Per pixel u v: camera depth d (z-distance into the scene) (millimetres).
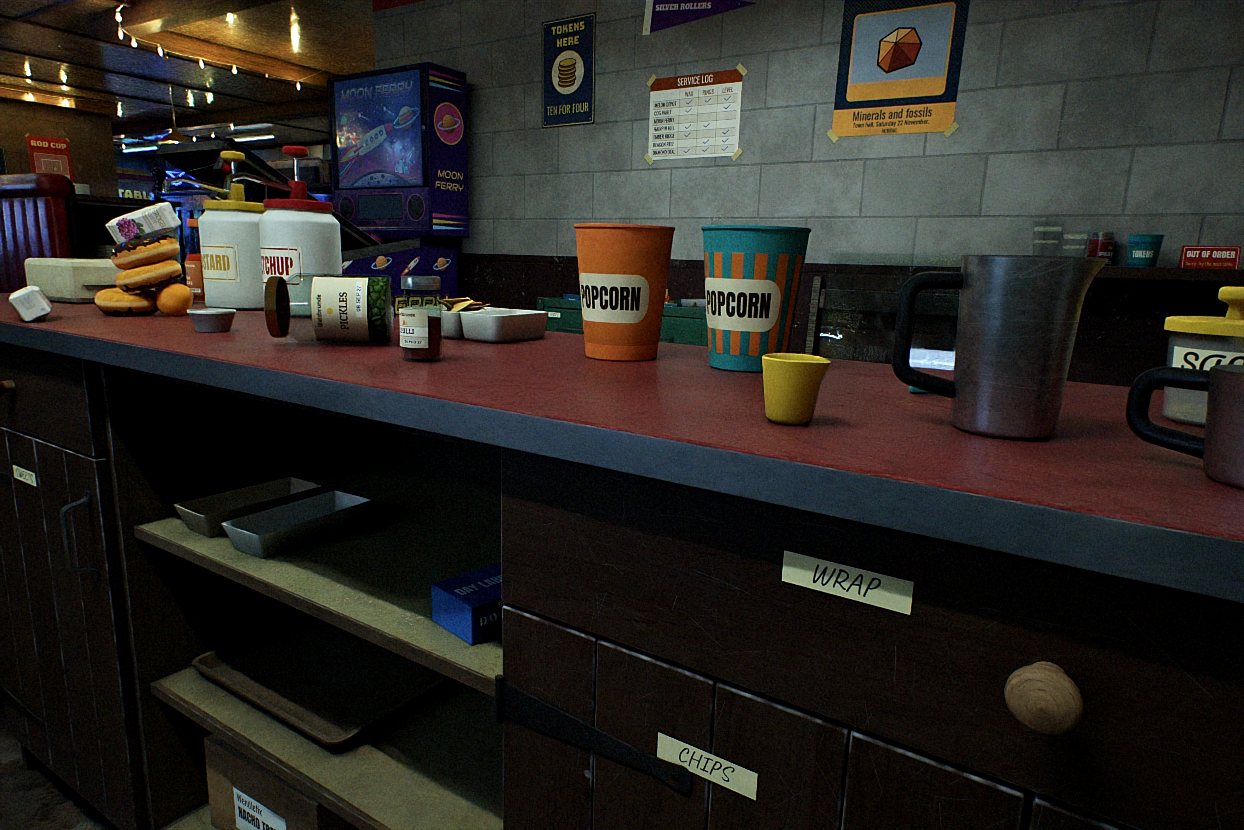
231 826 1224
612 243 878
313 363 823
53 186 3552
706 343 2656
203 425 1213
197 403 1200
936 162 2633
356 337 987
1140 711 416
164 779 1243
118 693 1183
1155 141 2297
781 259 824
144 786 1232
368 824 920
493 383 731
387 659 1281
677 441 527
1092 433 586
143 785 1348
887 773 502
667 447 531
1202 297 2293
